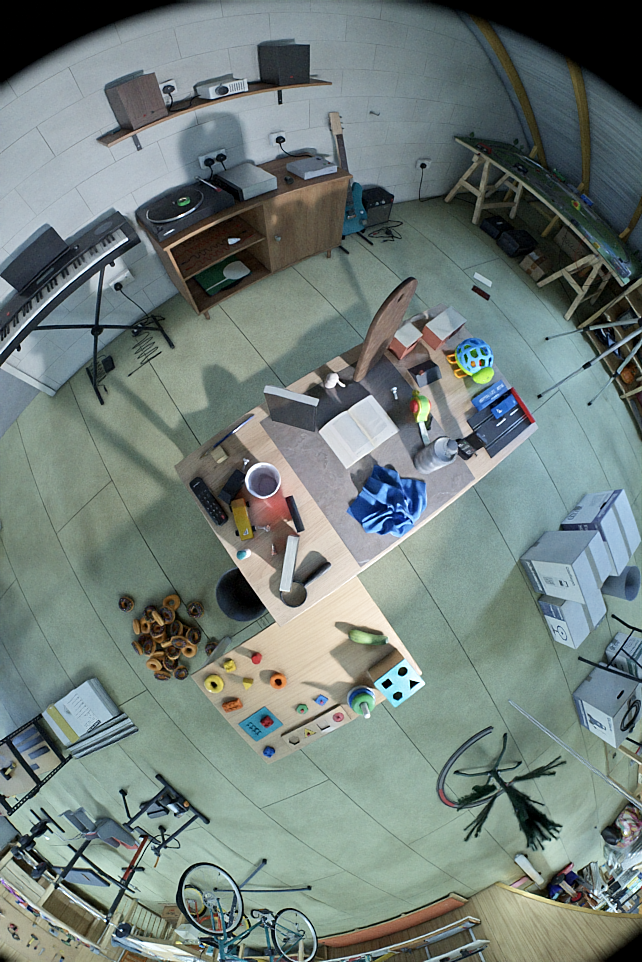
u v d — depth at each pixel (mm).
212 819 1598
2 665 1635
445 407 949
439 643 1650
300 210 1188
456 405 949
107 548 1671
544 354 1719
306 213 1227
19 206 484
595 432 1698
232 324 1721
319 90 571
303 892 1553
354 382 951
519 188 1396
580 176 848
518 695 1632
